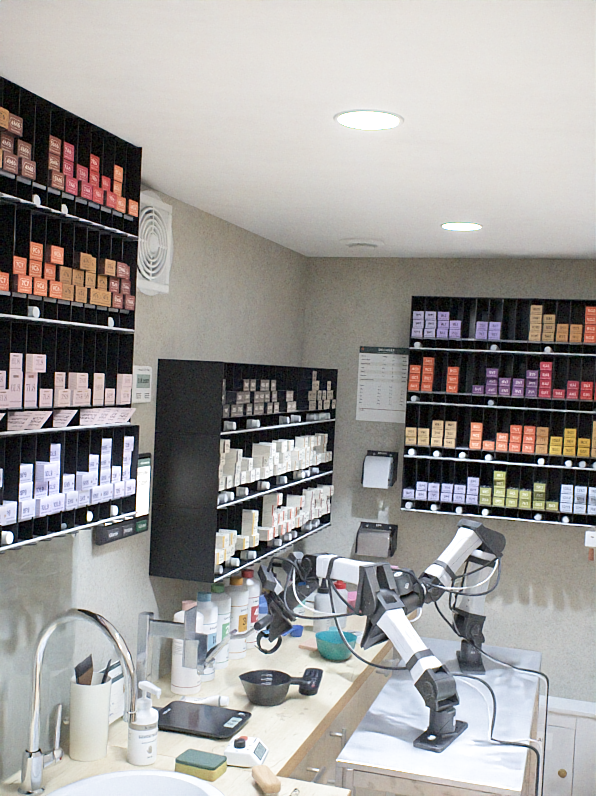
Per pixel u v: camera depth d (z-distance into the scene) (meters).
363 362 3.532
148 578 2.454
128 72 1.427
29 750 1.834
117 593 2.298
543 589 3.351
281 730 2.221
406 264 3.479
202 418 2.398
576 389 3.139
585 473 3.298
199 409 2.400
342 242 3.098
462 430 3.393
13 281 1.535
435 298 3.344
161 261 2.282
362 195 2.316
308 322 3.597
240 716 2.250
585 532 3.305
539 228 2.682
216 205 2.559
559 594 3.335
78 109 1.650
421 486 3.300
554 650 3.343
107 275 1.809
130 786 1.897
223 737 2.129
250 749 2.018
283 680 2.450
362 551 3.453
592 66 1.300
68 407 1.760
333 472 3.577
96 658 2.217
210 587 2.859
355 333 3.542
